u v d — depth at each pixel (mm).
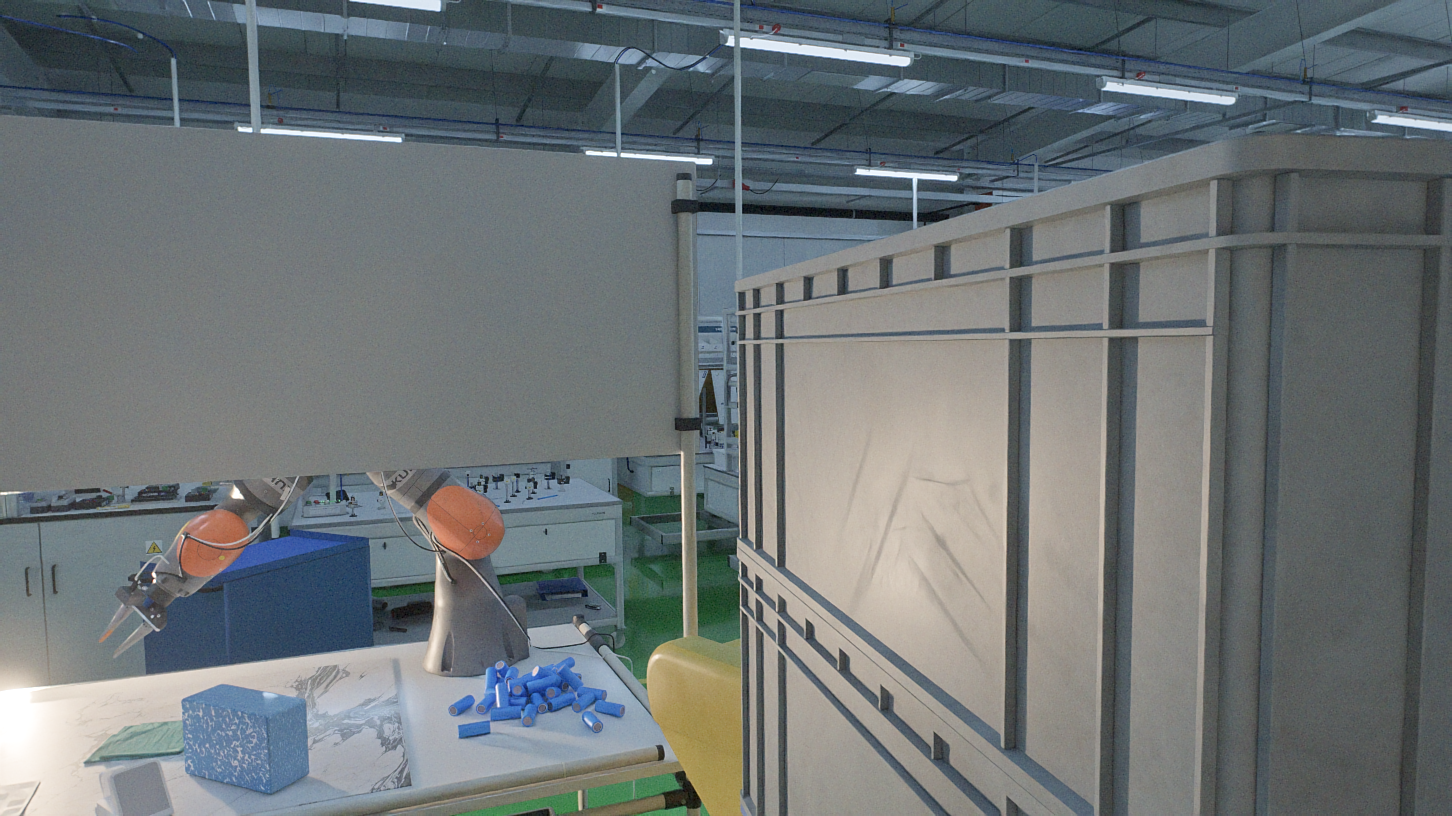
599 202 1731
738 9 5815
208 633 3525
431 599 5864
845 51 6611
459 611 2329
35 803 1680
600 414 1758
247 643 3562
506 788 1713
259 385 1537
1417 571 284
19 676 4478
